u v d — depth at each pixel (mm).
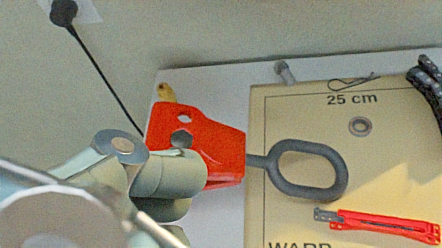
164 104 476
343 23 593
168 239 55
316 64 629
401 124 543
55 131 943
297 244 485
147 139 448
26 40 675
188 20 609
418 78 540
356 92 584
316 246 480
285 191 479
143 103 814
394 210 484
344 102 579
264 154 560
